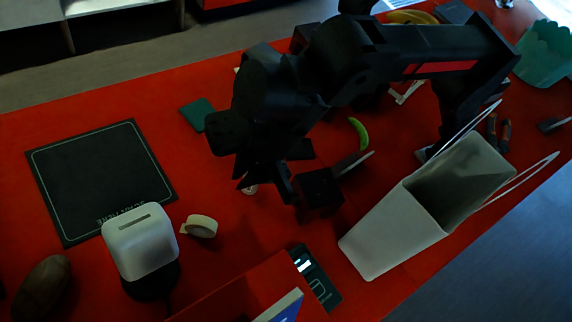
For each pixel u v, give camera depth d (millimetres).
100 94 756
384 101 951
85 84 1836
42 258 572
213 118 415
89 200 634
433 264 733
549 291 1849
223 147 408
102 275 580
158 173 691
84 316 545
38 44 1895
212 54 2156
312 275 633
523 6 1429
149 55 2036
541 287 1850
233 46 2234
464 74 477
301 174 680
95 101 744
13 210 599
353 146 846
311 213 664
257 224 688
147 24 2158
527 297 1800
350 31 365
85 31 2017
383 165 837
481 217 826
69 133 693
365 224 602
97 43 1992
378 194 791
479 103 541
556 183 2280
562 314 1797
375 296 669
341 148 834
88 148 684
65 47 1927
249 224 684
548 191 2226
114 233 438
